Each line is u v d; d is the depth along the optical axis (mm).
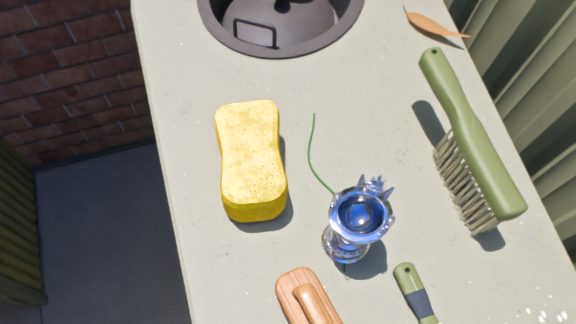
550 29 522
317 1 643
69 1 1293
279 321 476
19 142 1844
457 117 450
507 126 634
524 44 566
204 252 507
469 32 668
